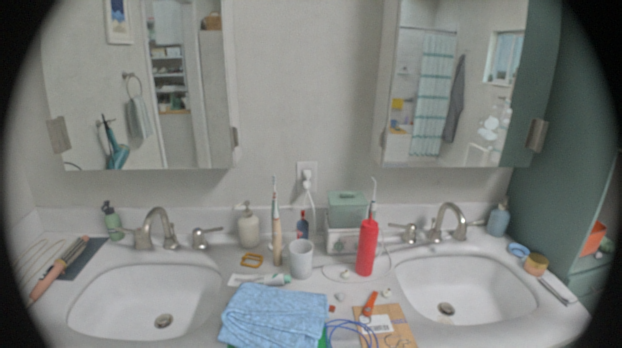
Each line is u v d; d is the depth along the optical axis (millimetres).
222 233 967
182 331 777
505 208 931
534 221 871
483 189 1002
